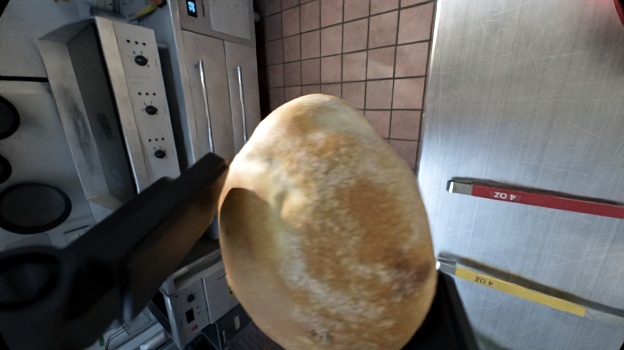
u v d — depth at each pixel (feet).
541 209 0.904
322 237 0.184
